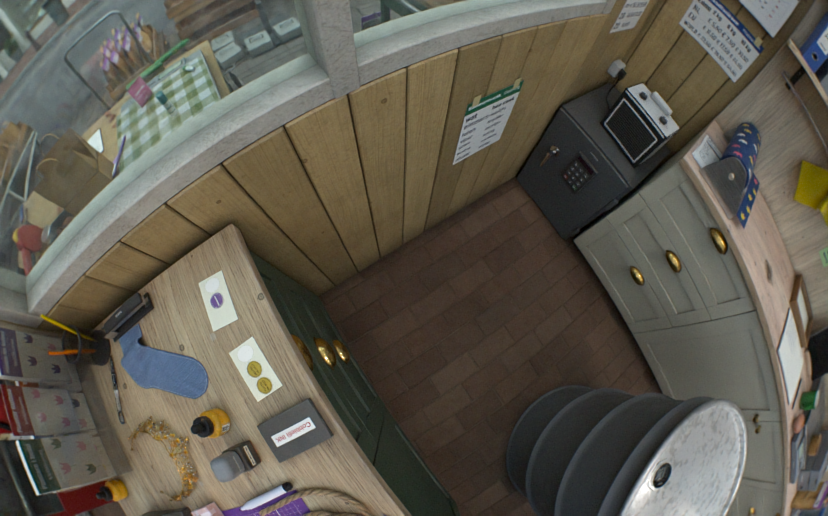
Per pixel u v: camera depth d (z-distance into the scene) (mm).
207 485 420
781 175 513
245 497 418
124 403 457
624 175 971
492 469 1205
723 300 702
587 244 1332
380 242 1291
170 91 695
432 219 1433
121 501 377
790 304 504
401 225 1259
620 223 1072
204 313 521
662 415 586
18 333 291
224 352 501
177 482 415
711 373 822
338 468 444
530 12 525
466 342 1388
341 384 779
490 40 555
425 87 597
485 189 1513
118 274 478
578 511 588
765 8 252
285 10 2161
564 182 1286
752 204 585
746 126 558
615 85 1110
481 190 1487
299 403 464
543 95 924
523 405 1294
